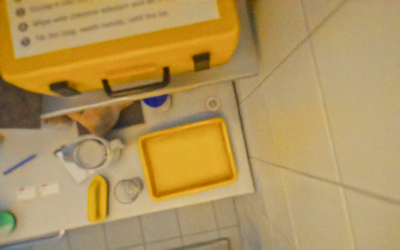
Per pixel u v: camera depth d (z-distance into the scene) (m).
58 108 0.402
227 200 1.651
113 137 0.770
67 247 1.643
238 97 0.755
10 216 0.741
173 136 0.765
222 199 1.651
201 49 0.315
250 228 1.076
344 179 0.257
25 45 0.294
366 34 0.187
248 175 0.763
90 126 0.765
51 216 0.761
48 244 1.644
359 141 0.221
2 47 0.294
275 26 0.359
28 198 0.763
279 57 0.367
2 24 0.295
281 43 0.350
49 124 0.660
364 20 0.187
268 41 0.400
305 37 0.281
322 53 0.252
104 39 0.294
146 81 0.403
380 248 0.221
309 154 0.329
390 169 0.190
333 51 0.233
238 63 0.403
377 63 0.182
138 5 0.295
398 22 0.158
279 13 0.337
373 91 0.192
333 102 0.249
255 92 0.544
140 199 0.762
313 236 0.372
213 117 0.771
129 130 0.771
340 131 0.247
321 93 0.271
